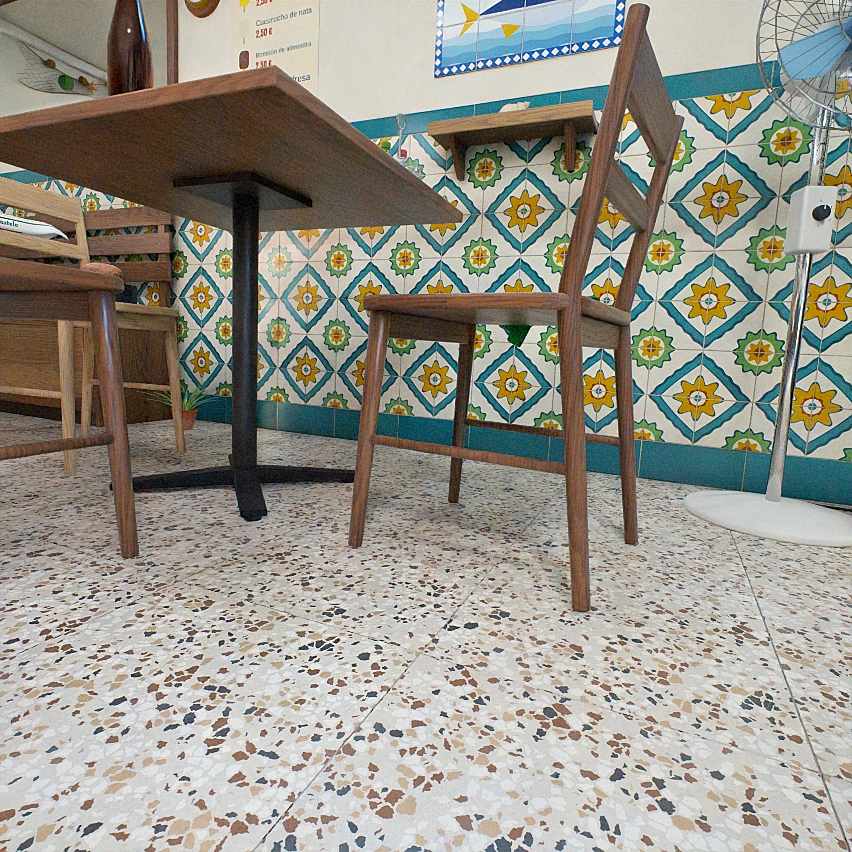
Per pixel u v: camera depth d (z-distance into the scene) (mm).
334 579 835
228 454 1710
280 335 2166
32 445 729
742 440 1534
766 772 482
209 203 1392
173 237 2351
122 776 443
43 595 740
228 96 776
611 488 1511
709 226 1516
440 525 1118
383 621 714
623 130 1583
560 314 752
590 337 860
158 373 2298
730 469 1553
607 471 1694
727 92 1469
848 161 1377
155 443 1829
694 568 952
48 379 2142
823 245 1179
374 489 1376
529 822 418
